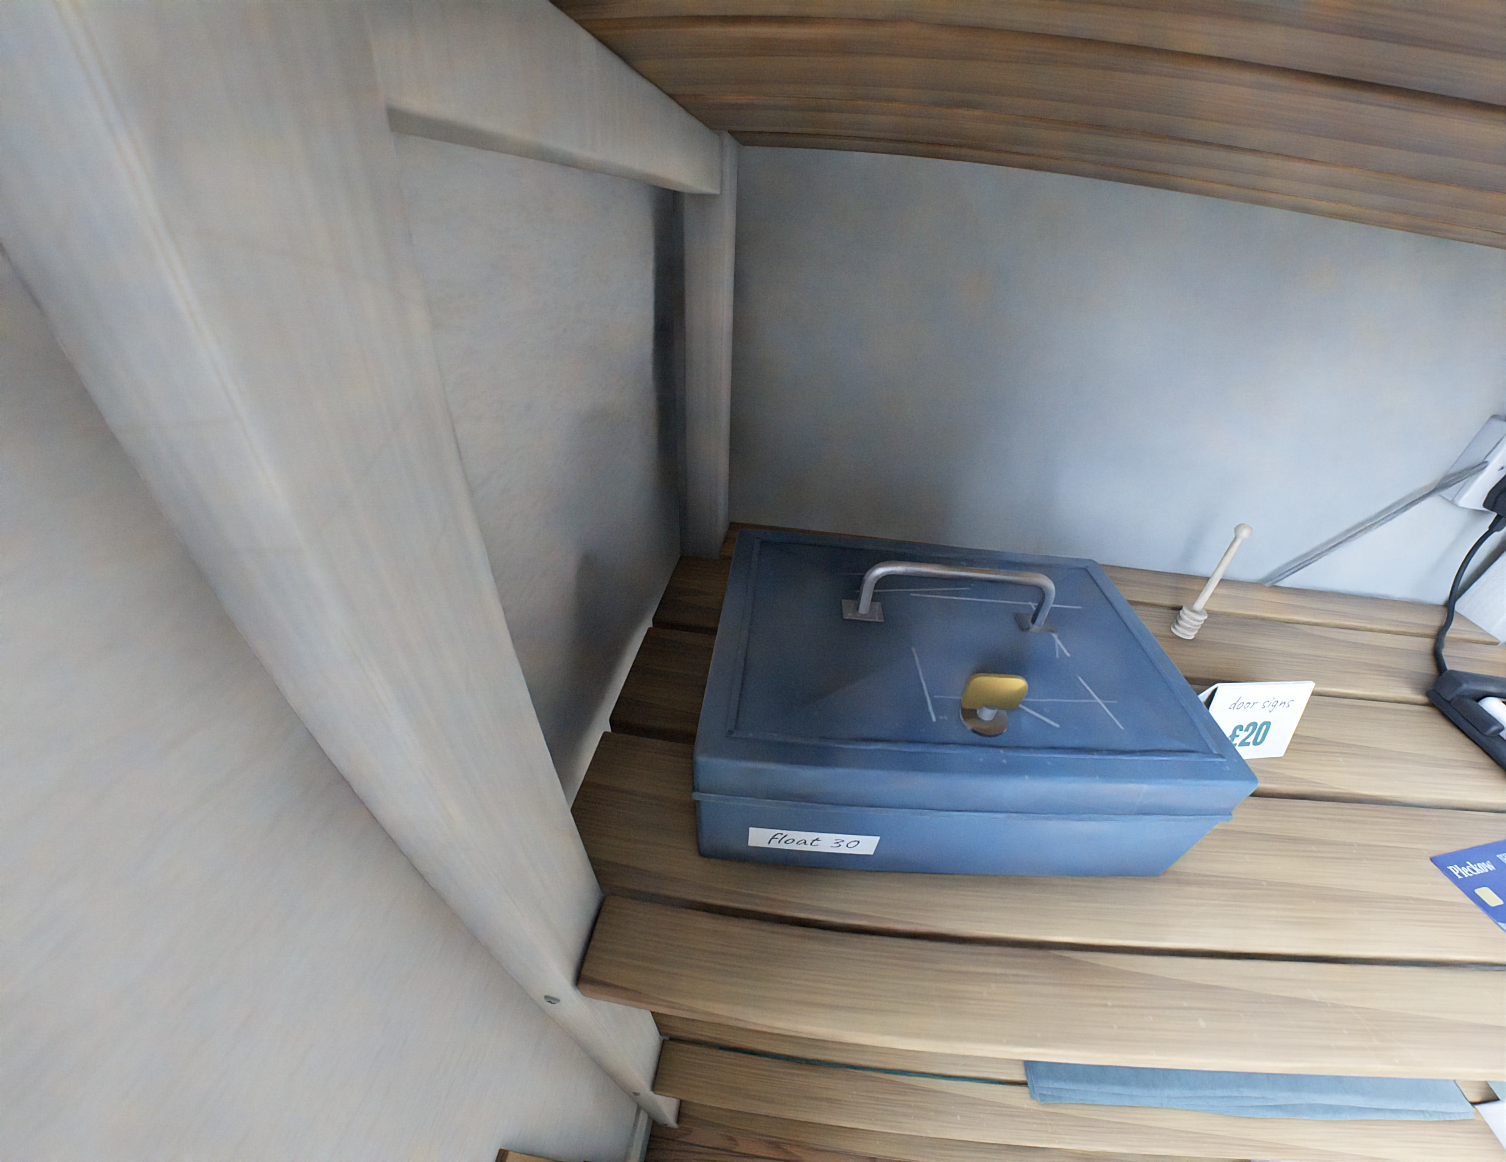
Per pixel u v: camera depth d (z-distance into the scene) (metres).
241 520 0.071
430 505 0.101
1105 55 0.127
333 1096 0.140
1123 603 0.300
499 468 0.219
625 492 0.387
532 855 0.161
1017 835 0.223
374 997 0.159
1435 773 0.295
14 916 0.071
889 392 0.463
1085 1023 0.192
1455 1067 0.171
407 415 0.091
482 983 0.230
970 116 0.213
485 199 0.178
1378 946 0.211
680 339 0.460
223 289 0.055
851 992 0.204
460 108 0.094
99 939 0.083
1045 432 0.462
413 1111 0.179
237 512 0.070
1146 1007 0.196
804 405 0.481
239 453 0.064
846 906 0.235
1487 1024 0.182
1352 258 0.342
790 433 0.498
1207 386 0.415
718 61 0.165
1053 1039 0.188
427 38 0.082
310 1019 0.132
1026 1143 0.378
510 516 0.233
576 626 0.323
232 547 0.075
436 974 0.194
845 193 0.378
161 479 0.069
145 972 0.090
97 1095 0.081
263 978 0.118
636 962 0.210
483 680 0.127
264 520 0.070
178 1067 0.096
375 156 0.073
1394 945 0.211
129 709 0.088
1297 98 0.131
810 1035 0.197
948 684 0.241
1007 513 0.513
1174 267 0.370
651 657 0.371
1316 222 0.335
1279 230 0.342
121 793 0.087
